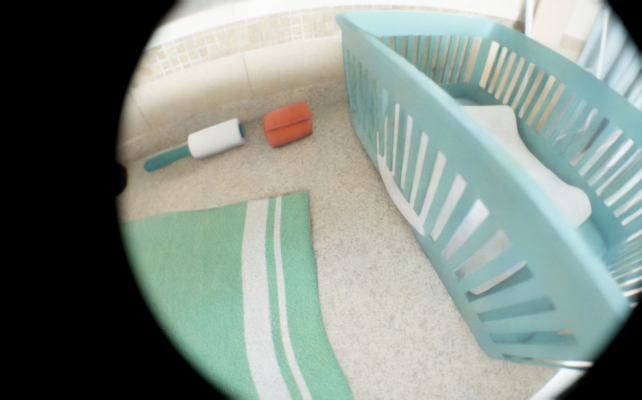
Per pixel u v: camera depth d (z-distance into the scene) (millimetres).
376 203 335
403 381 187
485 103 520
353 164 380
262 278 241
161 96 303
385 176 310
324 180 353
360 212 322
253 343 189
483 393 176
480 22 411
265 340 194
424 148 318
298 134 384
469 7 450
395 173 289
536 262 111
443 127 159
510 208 121
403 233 307
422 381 187
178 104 334
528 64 383
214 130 338
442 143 168
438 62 448
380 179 364
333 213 317
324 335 209
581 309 83
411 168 237
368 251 286
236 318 203
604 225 312
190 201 297
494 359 202
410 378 189
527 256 117
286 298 230
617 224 287
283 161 371
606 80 660
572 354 90
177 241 246
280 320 212
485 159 121
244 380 160
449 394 177
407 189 268
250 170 351
